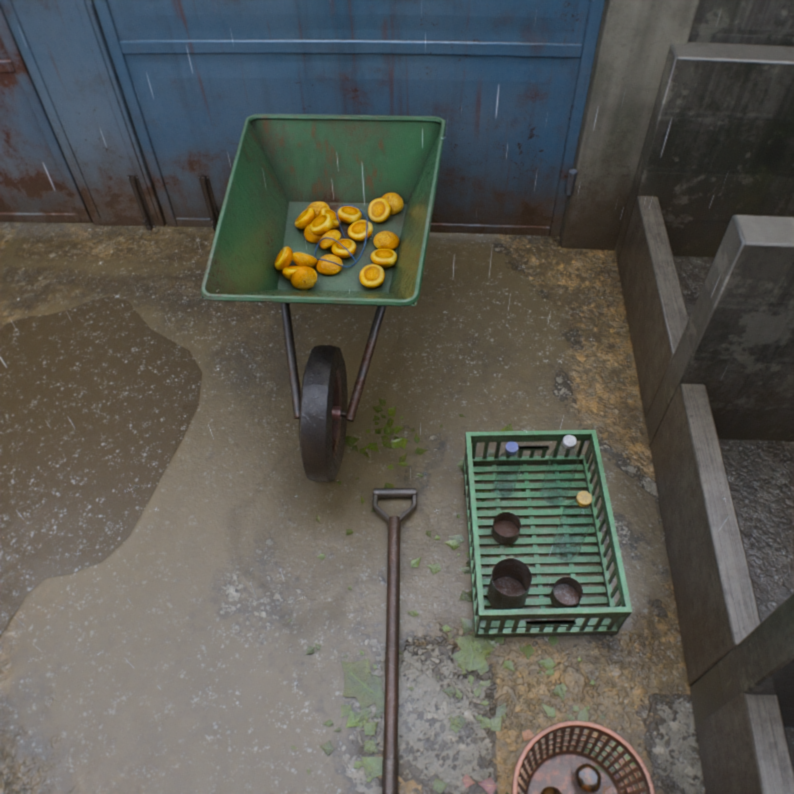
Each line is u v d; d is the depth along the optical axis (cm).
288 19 207.5
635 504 202.5
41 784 160.9
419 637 180.8
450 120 230.4
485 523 198.4
